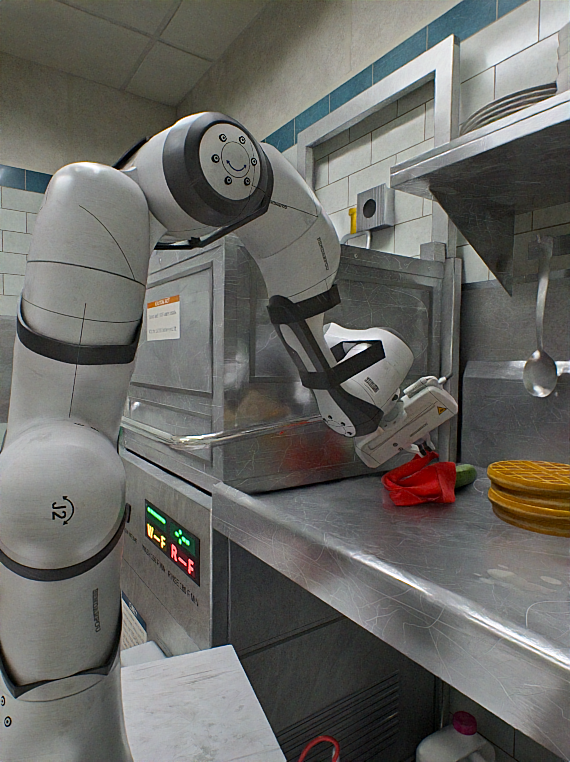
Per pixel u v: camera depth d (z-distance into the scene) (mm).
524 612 477
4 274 2246
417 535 684
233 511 733
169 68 2303
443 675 420
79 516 363
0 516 352
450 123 1135
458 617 407
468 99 1172
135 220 453
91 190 429
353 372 676
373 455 902
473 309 1172
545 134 689
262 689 887
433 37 1253
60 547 364
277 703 908
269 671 894
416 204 1309
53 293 420
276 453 905
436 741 967
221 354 843
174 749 549
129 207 448
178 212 473
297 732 936
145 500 1067
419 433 875
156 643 1054
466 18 1173
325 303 620
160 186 461
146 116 2585
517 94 771
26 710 427
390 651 1082
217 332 854
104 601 453
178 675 677
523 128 697
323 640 967
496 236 1041
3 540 358
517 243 1078
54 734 430
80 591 425
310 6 1673
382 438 886
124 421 1037
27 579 399
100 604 448
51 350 420
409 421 867
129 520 1163
